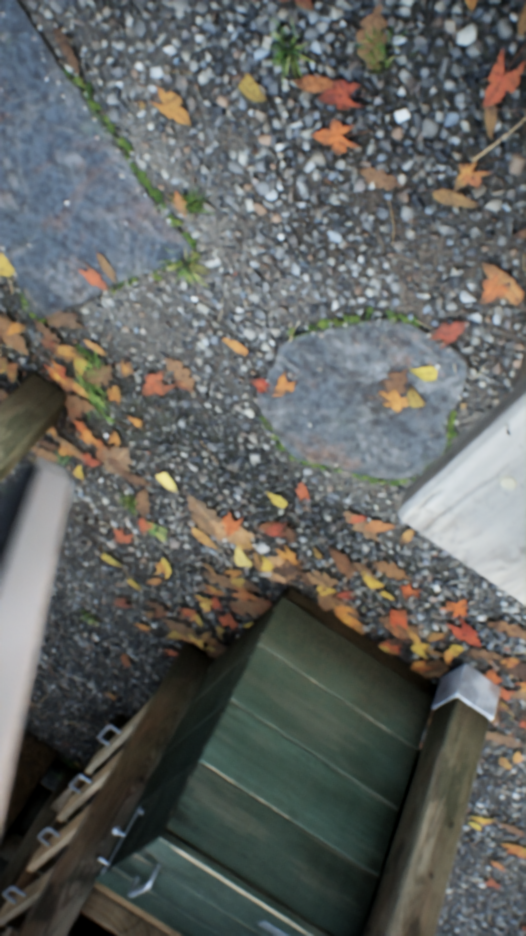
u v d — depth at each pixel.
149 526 1.971
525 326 1.270
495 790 2.139
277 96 1.198
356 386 1.469
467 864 2.466
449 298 1.296
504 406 0.394
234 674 1.805
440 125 1.139
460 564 1.667
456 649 1.829
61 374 1.746
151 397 1.698
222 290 1.458
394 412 1.474
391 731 1.809
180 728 1.994
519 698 1.857
